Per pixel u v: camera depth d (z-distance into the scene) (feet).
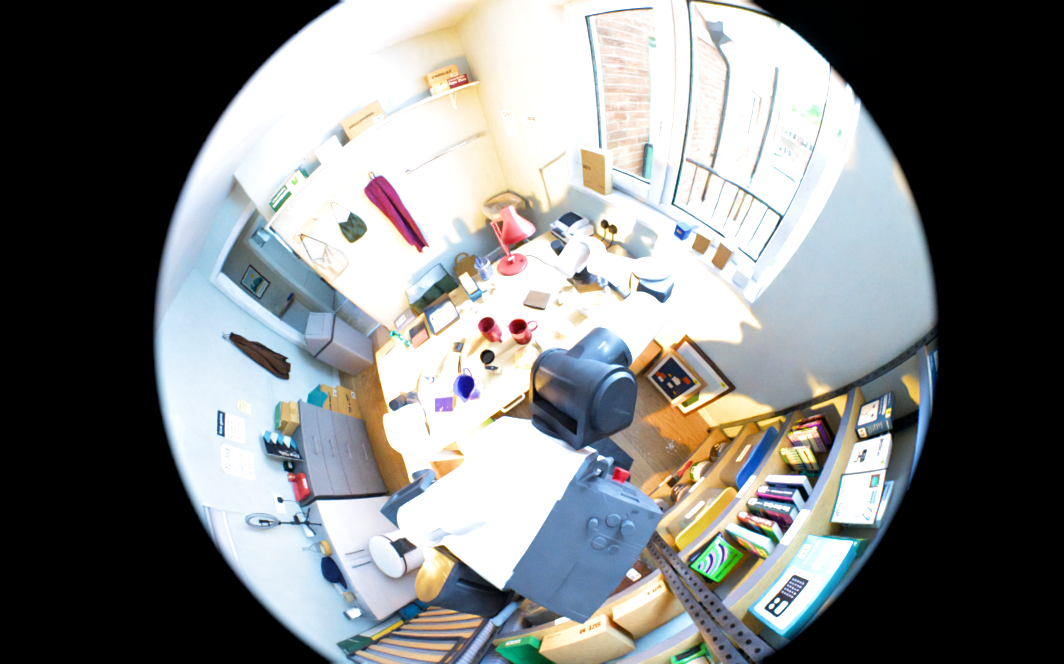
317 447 3.071
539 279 3.649
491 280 3.823
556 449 0.887
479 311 3.551
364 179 3.191
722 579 0.923
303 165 1.823
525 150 3.789
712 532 1.339
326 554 1.349
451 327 3.504
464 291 3.820
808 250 0.977
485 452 0.923
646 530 0.568
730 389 2.974
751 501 1.310
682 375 3.899
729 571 0.955
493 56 1.825
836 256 0.694
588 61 1.402
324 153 1.871
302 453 2.585
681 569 1.108
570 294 3.416
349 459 3.874
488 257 7.430
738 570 0.917
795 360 1.603
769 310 1.760
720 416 3.678
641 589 1.180
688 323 3.318
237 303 2.120
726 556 1.021
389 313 6.383
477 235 6.560
